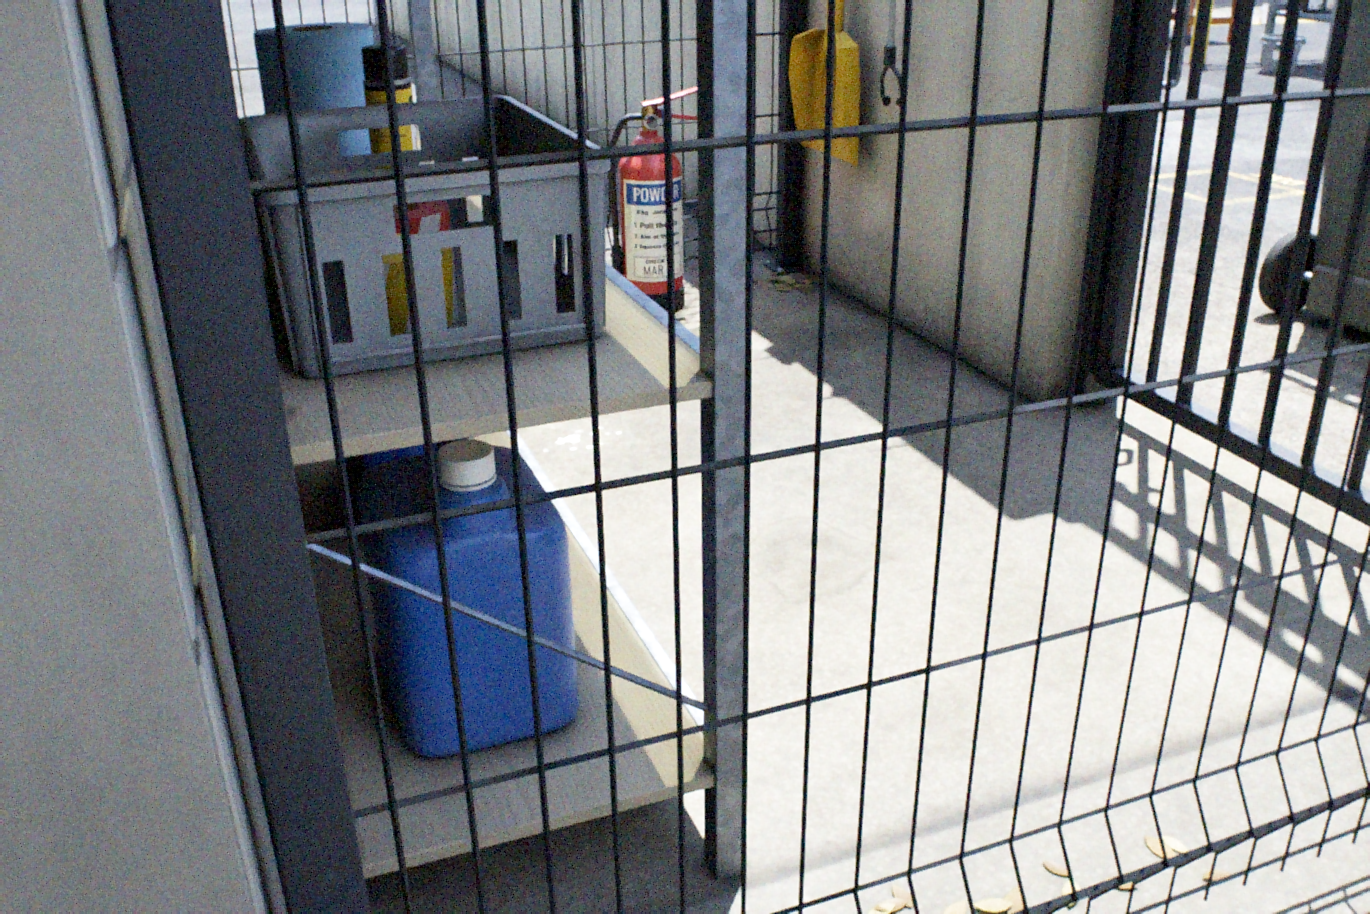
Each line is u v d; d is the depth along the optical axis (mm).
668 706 1326
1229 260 3339
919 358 2670
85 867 624
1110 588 1792
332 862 751
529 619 761
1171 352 2689
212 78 556
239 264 593
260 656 679
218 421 619
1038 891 1254
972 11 2401
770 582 1826
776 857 1308
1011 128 2351
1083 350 2373
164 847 636
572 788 1207
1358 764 1419
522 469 1300
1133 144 2157
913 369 2611
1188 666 1609
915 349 2722
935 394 2482
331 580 1579
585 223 673
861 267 3005
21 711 578
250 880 672
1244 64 1920
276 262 1024
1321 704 1526
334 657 1419
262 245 1341
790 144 3152
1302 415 2363
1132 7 2090
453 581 1165
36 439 532
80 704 588
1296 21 1809
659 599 1788
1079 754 1451
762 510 2036
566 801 1189
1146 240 822
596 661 1128
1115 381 2316
